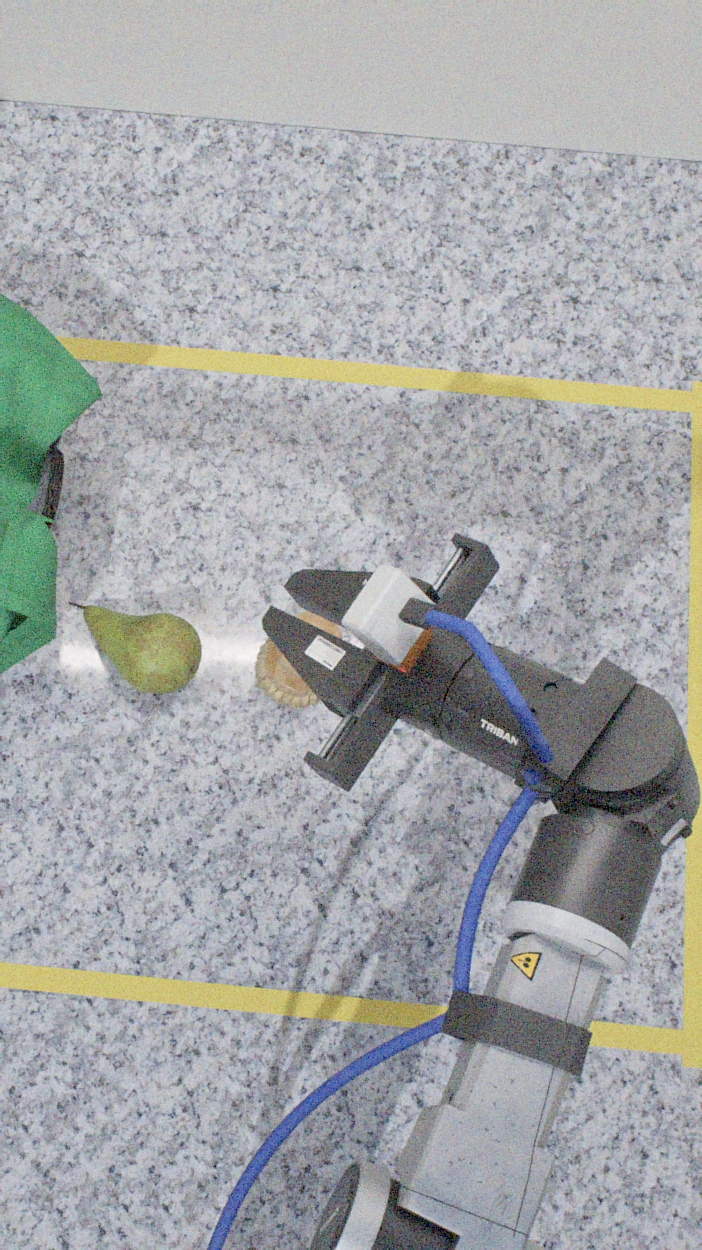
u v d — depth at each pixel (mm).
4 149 1167
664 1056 1036
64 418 980
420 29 1047
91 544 1106
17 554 962
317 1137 1024
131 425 1124
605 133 1145
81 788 1070
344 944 1050
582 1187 1019
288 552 1105
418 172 1166
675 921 1055
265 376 1132
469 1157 649
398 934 1052
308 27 1056
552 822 698
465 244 1154
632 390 1132
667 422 1127
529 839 1065
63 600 1097
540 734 675
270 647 1044
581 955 677
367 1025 1039
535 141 1163
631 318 1143
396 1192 664
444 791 1071
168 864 1060
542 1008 670
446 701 754
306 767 1074
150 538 1107
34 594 967
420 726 778
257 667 1083
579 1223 1015
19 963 1046
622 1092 1032
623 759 683
